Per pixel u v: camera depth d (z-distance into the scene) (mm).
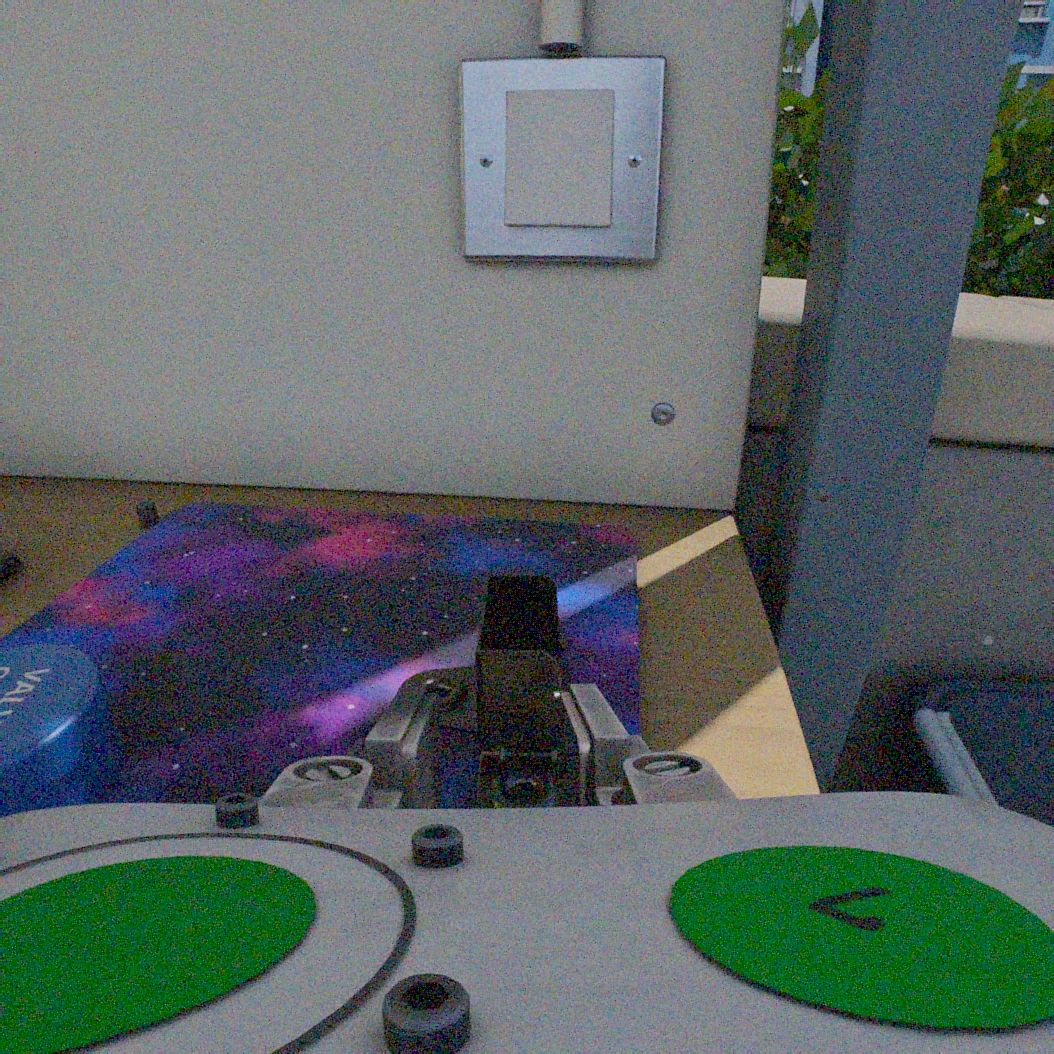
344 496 352
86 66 274
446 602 248
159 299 320
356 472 349
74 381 347
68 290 324
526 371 315
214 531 302
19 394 355
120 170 293
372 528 306
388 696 199
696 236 278
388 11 252
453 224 289
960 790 285
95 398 350
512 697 171
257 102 274
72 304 327
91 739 153
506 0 246
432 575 267
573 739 104
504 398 322
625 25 245
